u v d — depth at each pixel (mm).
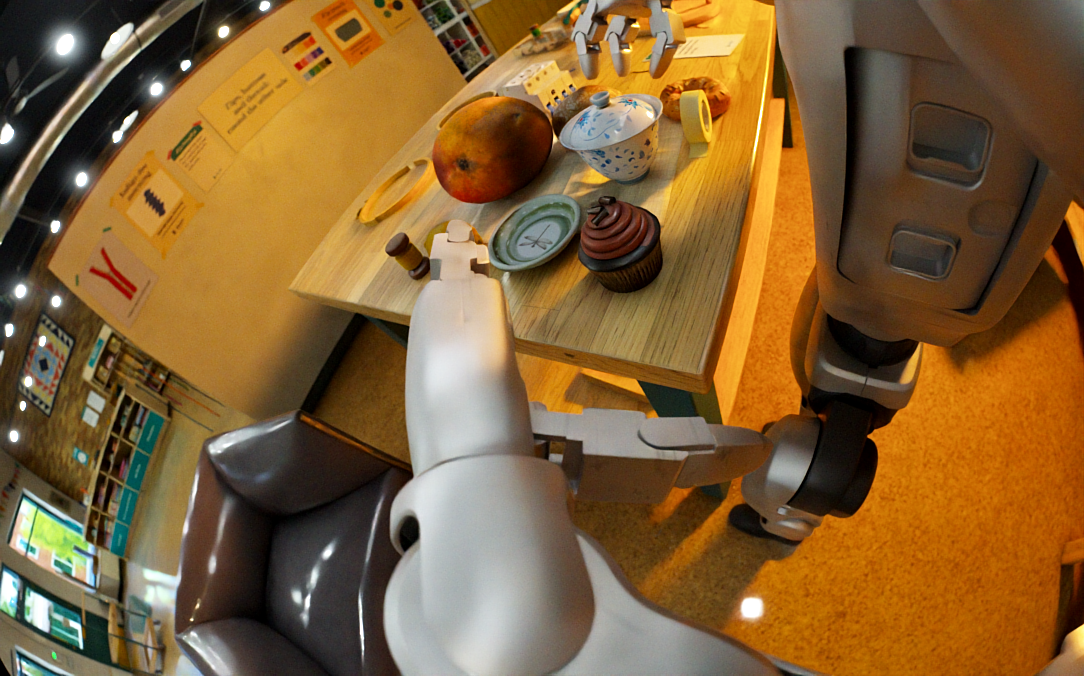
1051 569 322
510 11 2743
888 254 134
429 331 122
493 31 2993
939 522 619
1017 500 501
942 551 577
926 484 687
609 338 282
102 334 3757
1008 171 67
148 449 3355
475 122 356
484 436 106
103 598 1975
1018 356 660
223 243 1375
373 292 475
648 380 283
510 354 127
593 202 377
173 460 2947
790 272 1193
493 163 373
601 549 89
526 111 377
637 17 365
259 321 1603
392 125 2015
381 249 537
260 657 490
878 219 124
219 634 516
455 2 4180
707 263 281
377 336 2005
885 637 542
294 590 701
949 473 663
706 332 252
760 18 519
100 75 1195
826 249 172
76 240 700
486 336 125
